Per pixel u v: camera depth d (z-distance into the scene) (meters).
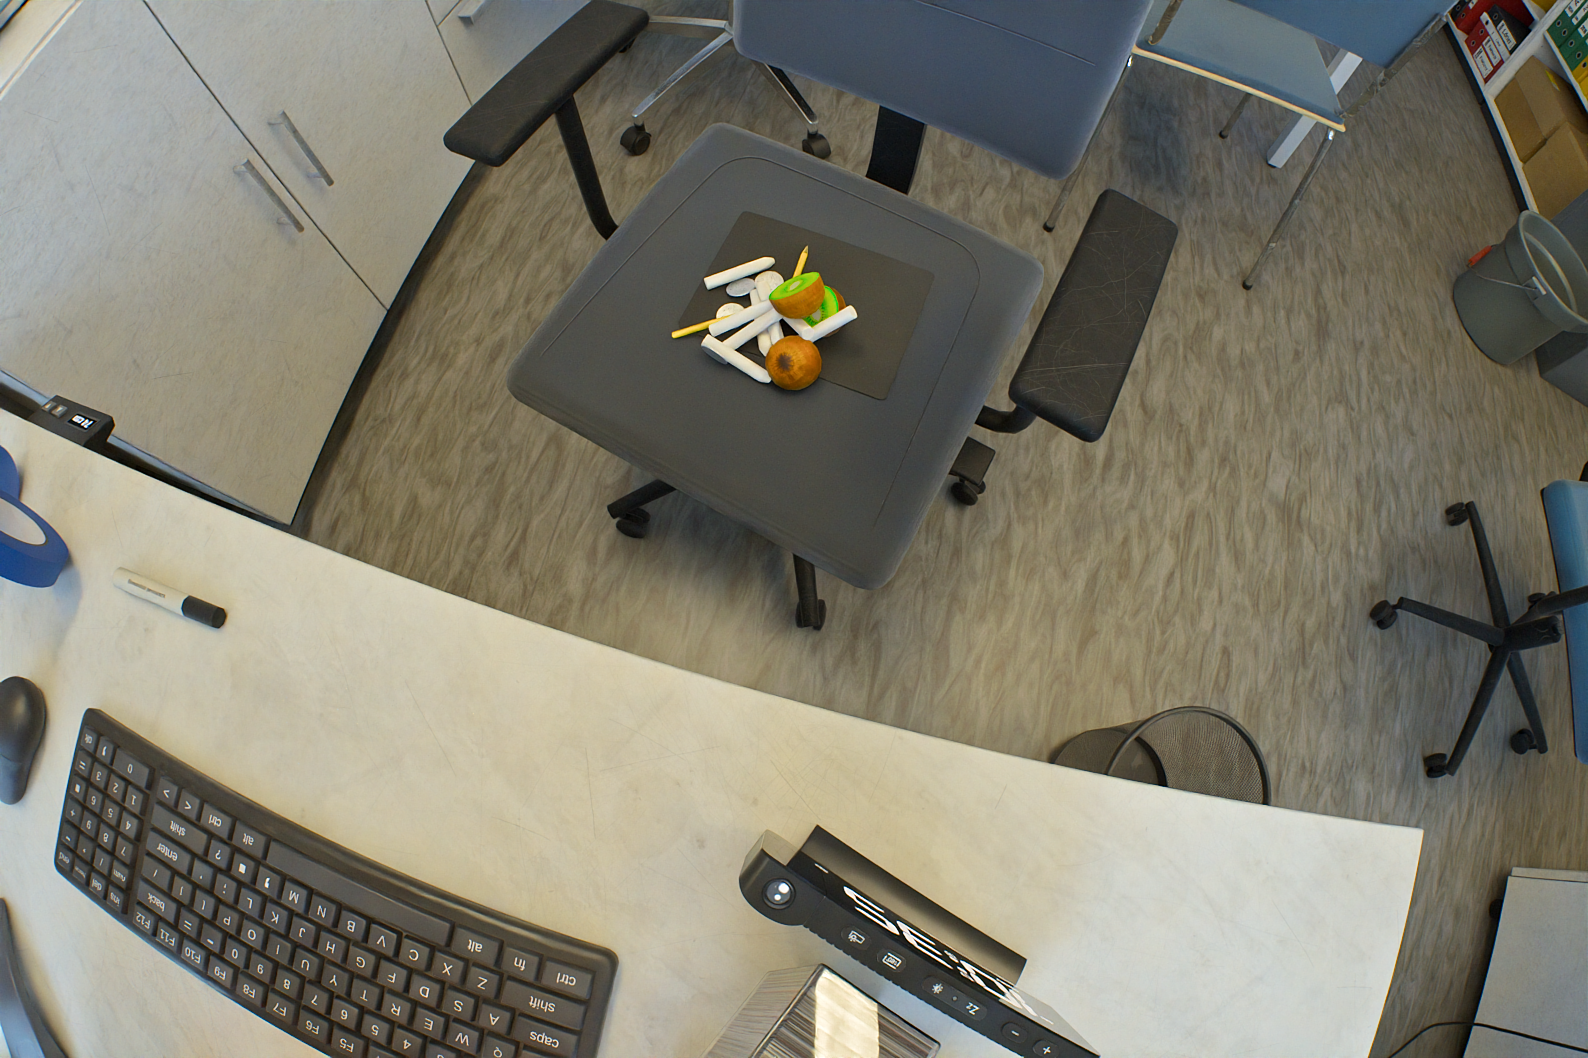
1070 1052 0.259
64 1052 0.291
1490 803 1.042
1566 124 1.255
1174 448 1.245
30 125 0.429
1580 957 0.678
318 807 0.369
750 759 0.386
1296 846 0.369
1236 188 1.443
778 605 1.156
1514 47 1.432
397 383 1.261
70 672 0.382
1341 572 1.182
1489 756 1.071
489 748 0.384
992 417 0.811
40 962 0.312
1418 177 1.519
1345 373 1.308
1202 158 1.465
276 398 1.003
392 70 0.992
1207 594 1.168
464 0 1.082
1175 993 0.345
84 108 0.490
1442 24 0.638
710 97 1.470
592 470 1.215
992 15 0.574
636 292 0.777
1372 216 1.452
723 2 1.582
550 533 1.183
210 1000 0.324
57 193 0.500
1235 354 1.308
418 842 0.367
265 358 0.952
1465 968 0.942
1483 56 1.610
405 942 0.331
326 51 0.831
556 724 0.389
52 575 0.372
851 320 0.767
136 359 0.700
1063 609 1.159
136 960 0.326
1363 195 1.473
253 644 0.395
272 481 1.041
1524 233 1.200
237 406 0.918
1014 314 0.781
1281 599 1.167
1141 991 0.347
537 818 0.374
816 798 0.381
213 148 0.709
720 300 0.772
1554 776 1.049
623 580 1.163
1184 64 0.964
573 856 0.368
